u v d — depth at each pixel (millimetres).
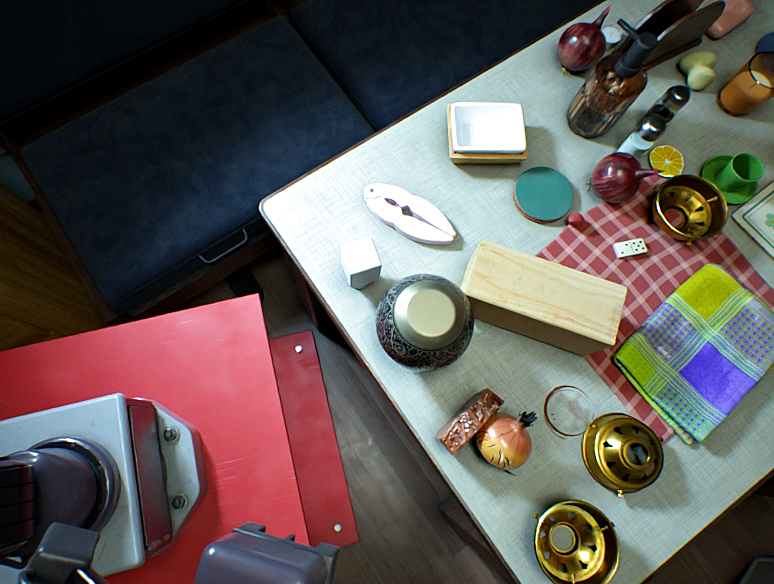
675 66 847
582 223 745
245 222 1111
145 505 603
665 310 716
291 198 764
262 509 740
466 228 759
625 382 702
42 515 487
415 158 788
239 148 1138
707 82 815
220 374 790
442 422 682
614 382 702
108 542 564
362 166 782
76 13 988
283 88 1174
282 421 774
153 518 616
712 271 726
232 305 820
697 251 758
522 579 633
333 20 1231
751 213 773
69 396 776
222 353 799
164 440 717
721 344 709
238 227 1109
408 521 1334
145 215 1078
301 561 211
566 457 674
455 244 751
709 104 829
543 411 689
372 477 1361
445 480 664
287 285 1498
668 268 749
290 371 1418
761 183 792
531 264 650
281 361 1425
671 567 1321
